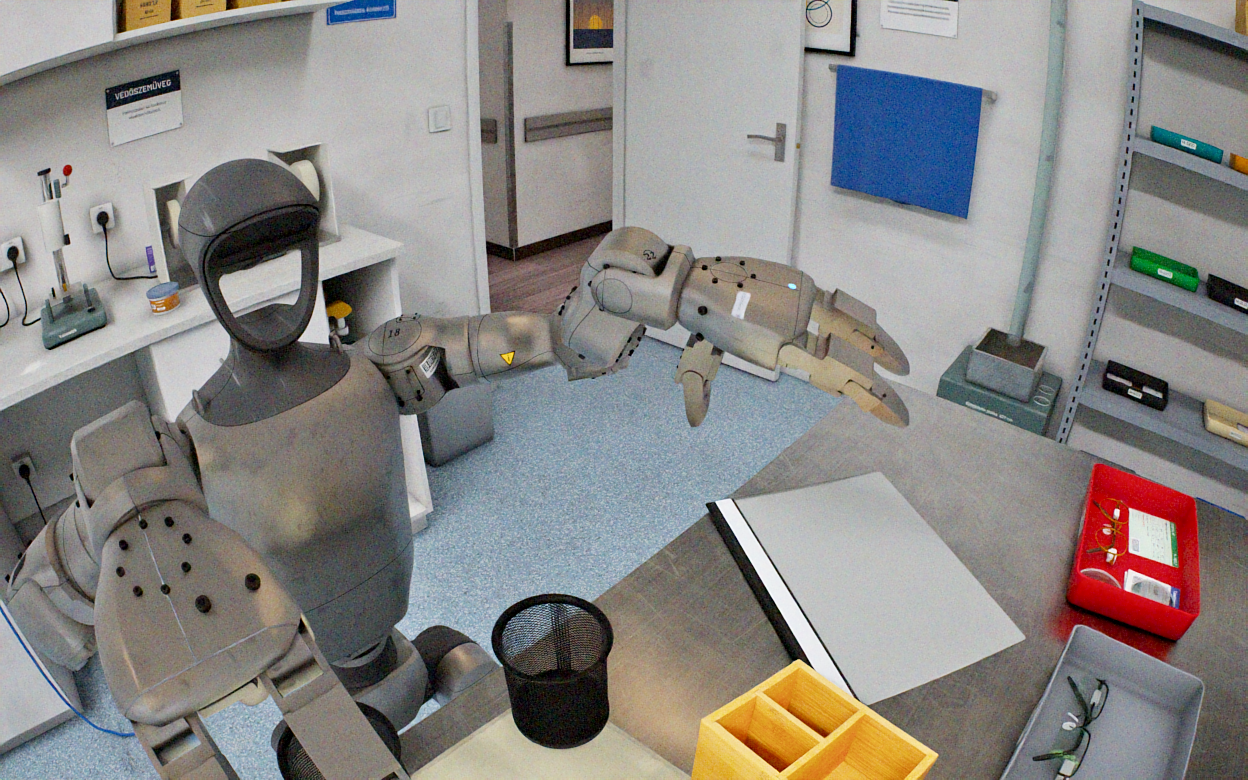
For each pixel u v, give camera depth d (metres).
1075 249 2.004
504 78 3.840
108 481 0.221
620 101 2.990
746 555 0.704
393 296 1.701
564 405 2.776
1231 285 1.557
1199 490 1.873
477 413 2.441
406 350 0.615
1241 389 1.672
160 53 1.430
